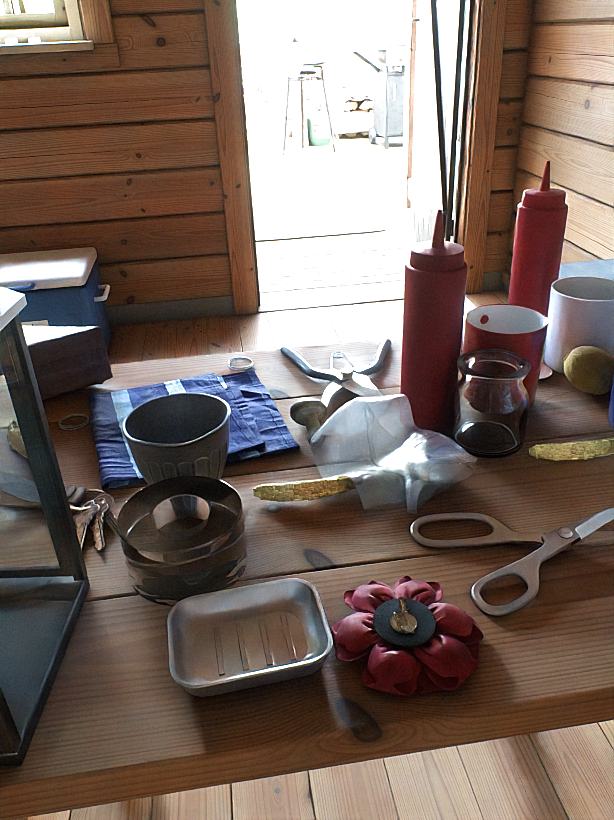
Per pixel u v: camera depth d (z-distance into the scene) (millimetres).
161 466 522
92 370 766
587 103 2119
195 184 2513
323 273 3200
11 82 2271
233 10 2264
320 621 436
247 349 2466
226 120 2407
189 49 2301
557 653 427
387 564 503
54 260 2341
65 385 753
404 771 1051
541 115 2414
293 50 6408
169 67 2324
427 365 623
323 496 572
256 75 6464
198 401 581
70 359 747
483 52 2423
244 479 606
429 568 498
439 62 2812
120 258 2602
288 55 6422
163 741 385
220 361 825
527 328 697
